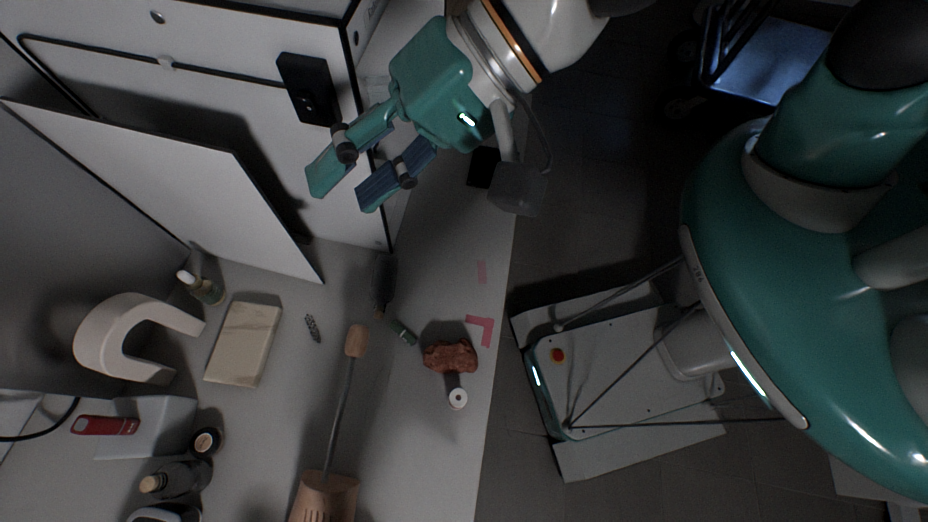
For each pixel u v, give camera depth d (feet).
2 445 1.656
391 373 1.847
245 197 1.328
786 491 3.862
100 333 1.401
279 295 2.000
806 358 1.329
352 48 1.047
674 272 4.925
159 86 1.305
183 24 1.053
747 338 1.462
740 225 1.551
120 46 1.179
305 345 1.890
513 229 2.233
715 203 1.622
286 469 1.650
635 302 4.168
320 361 1.859
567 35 0.669
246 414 1.740
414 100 0.729
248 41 1.056
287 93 1.204
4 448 1.667
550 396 3.514
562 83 6.432
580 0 0.645
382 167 1.021
